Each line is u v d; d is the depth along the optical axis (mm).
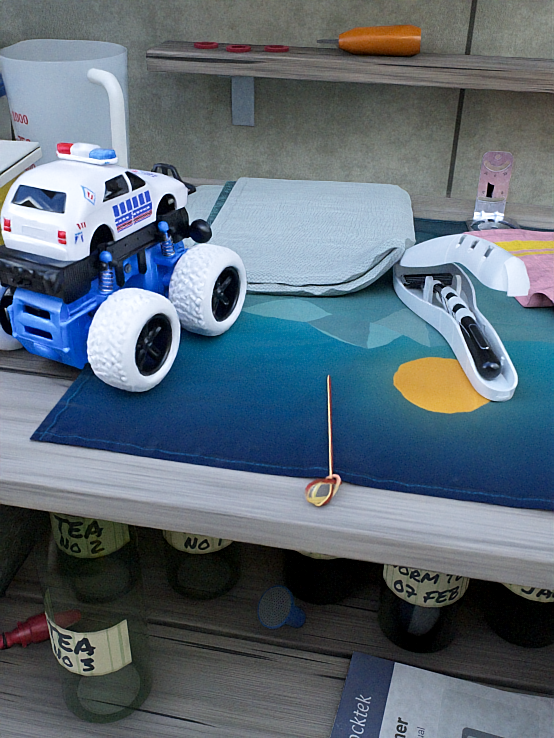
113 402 454
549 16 705
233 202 709
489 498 387
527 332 533
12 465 406
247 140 821
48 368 488
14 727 709
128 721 716
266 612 787
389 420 444
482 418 443
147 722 715
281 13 749
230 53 721
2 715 720
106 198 436
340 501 385
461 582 737
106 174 441
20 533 876
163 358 462
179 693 742
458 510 381
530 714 721
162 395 460
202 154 839
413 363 493
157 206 477
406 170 803
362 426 437
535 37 716
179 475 401
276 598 788
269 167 831
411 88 761
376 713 720
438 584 725
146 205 469
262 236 640
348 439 426
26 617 817
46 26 802
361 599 843
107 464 408
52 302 444
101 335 428
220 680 755
